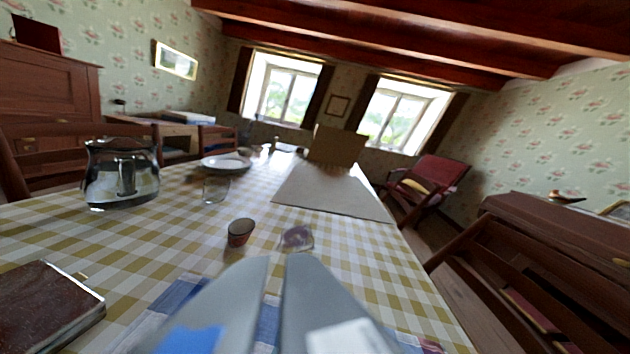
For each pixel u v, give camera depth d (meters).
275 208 0.422
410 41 1.428
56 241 0.222
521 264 0.898
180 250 0.250
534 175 1.238
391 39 1.439
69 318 0.137
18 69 0.728
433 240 1.357
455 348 0.204
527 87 1.549
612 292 0.280
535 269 0.842
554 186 1.113
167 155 1.590
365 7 1.074
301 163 0.940
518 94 1.605
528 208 0.885
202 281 0.214
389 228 0.452
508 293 0.884
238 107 2.232
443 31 1.274
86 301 0.150
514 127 1.516
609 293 0.282
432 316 0.237
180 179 0.458
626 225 0.713
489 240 1.089
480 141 1.798
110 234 0.250
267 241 0.307
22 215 0.248
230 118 2.399
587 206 0.952
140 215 0.299
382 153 2.302
